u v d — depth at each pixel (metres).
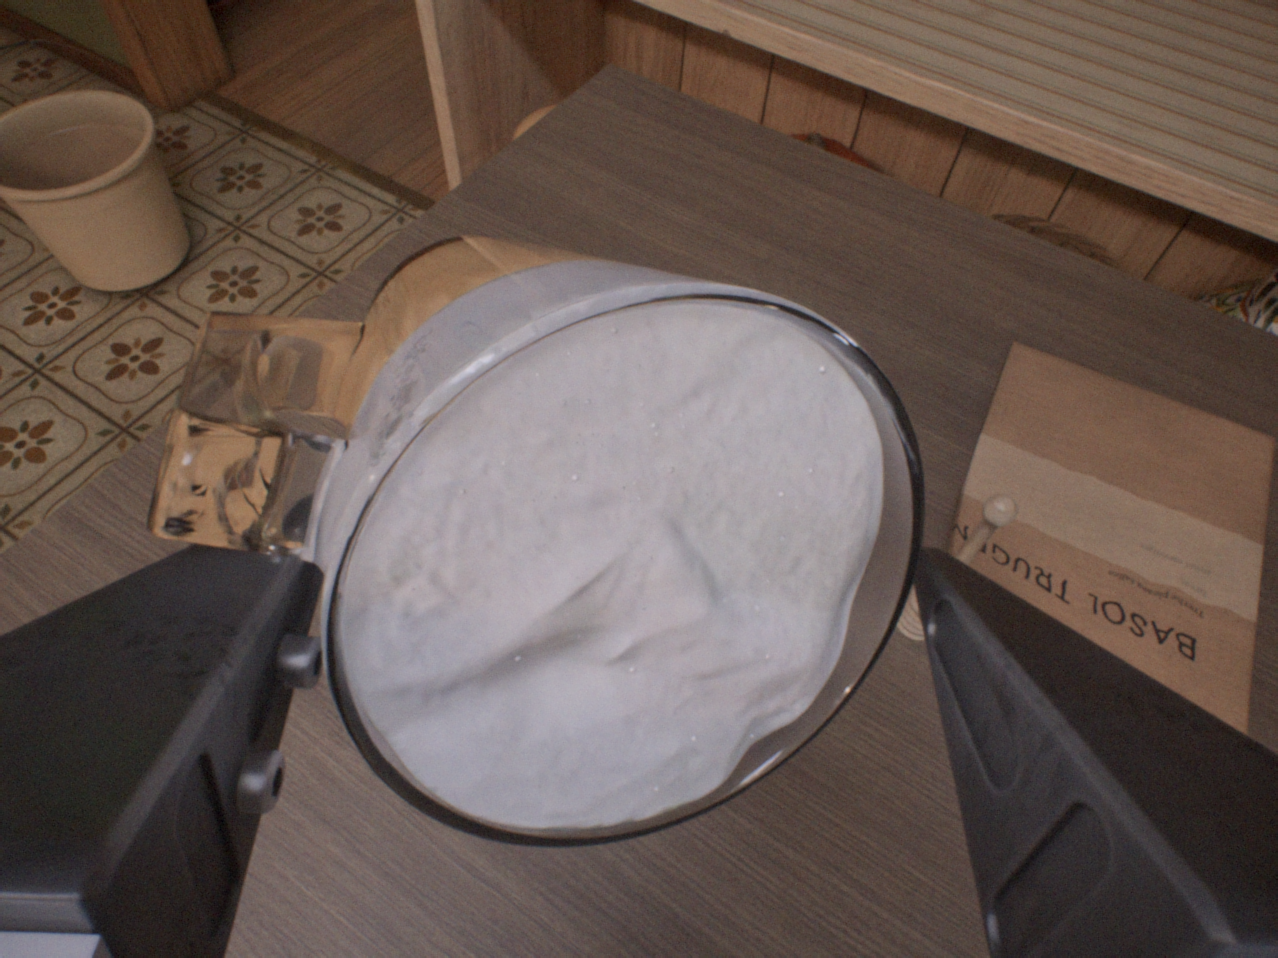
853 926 0.328
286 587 0.087
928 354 0.496
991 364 0.493
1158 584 0.411
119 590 0.081
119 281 1.529
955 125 0.910
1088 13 0.657
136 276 1.534
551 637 0.097
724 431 0.095
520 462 0.087
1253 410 0.480
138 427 1.403
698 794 0.115
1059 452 0.454
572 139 0.598
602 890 0.332
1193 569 0.417
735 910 0.329
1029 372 0.485
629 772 0.108
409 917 0.324
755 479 0.099
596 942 0.322
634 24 1.045
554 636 0.097
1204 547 0.424
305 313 0.497
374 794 0.349
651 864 0.338
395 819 0.344
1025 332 0.508
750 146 0.601
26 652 0.071
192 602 0.081
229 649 0.075
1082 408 0.471
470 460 0.085
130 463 0.434
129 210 1.434
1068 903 0.079
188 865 0.069
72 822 0.056
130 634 0.075
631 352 0.086
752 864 0.339
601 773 0.106
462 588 0.090
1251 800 0.075
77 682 0.068
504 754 0.101
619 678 0.104
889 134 0.960
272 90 1.941
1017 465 0.448
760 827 0.347
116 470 0.432
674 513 0.098
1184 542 0.425
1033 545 0.419
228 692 0.073
